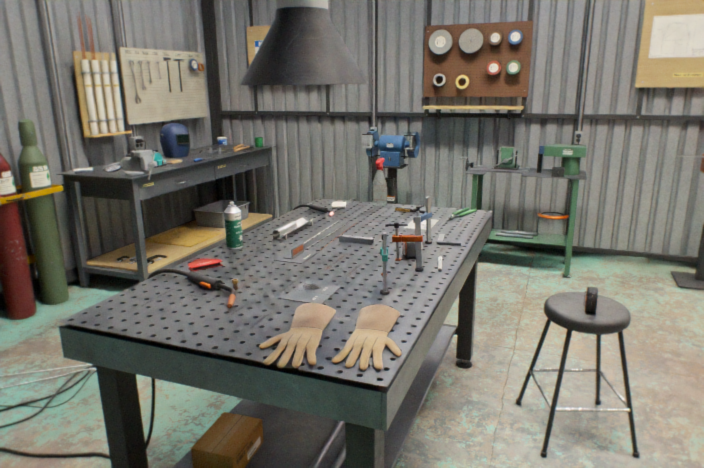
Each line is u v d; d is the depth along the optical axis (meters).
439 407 2.609
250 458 1.923
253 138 5.698
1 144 3.647
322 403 1.290
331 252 2.170
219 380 1.392
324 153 5.421
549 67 4.503
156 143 5.042
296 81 1.142
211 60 5.565
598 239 4.710
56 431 2.462
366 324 1.483
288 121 5.475
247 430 1.929
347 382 1.262
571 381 2.820
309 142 5.475
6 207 3.447
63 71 4.051
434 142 4.991
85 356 1.558
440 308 1.726
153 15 4.855
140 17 4.739
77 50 4.140
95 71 4.151
